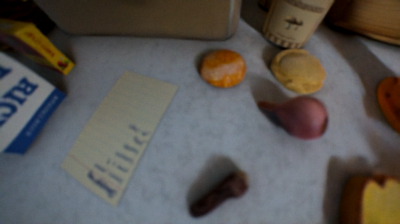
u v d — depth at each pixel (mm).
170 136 132
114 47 196
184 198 109
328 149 123
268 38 188
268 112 143
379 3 179
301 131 105
